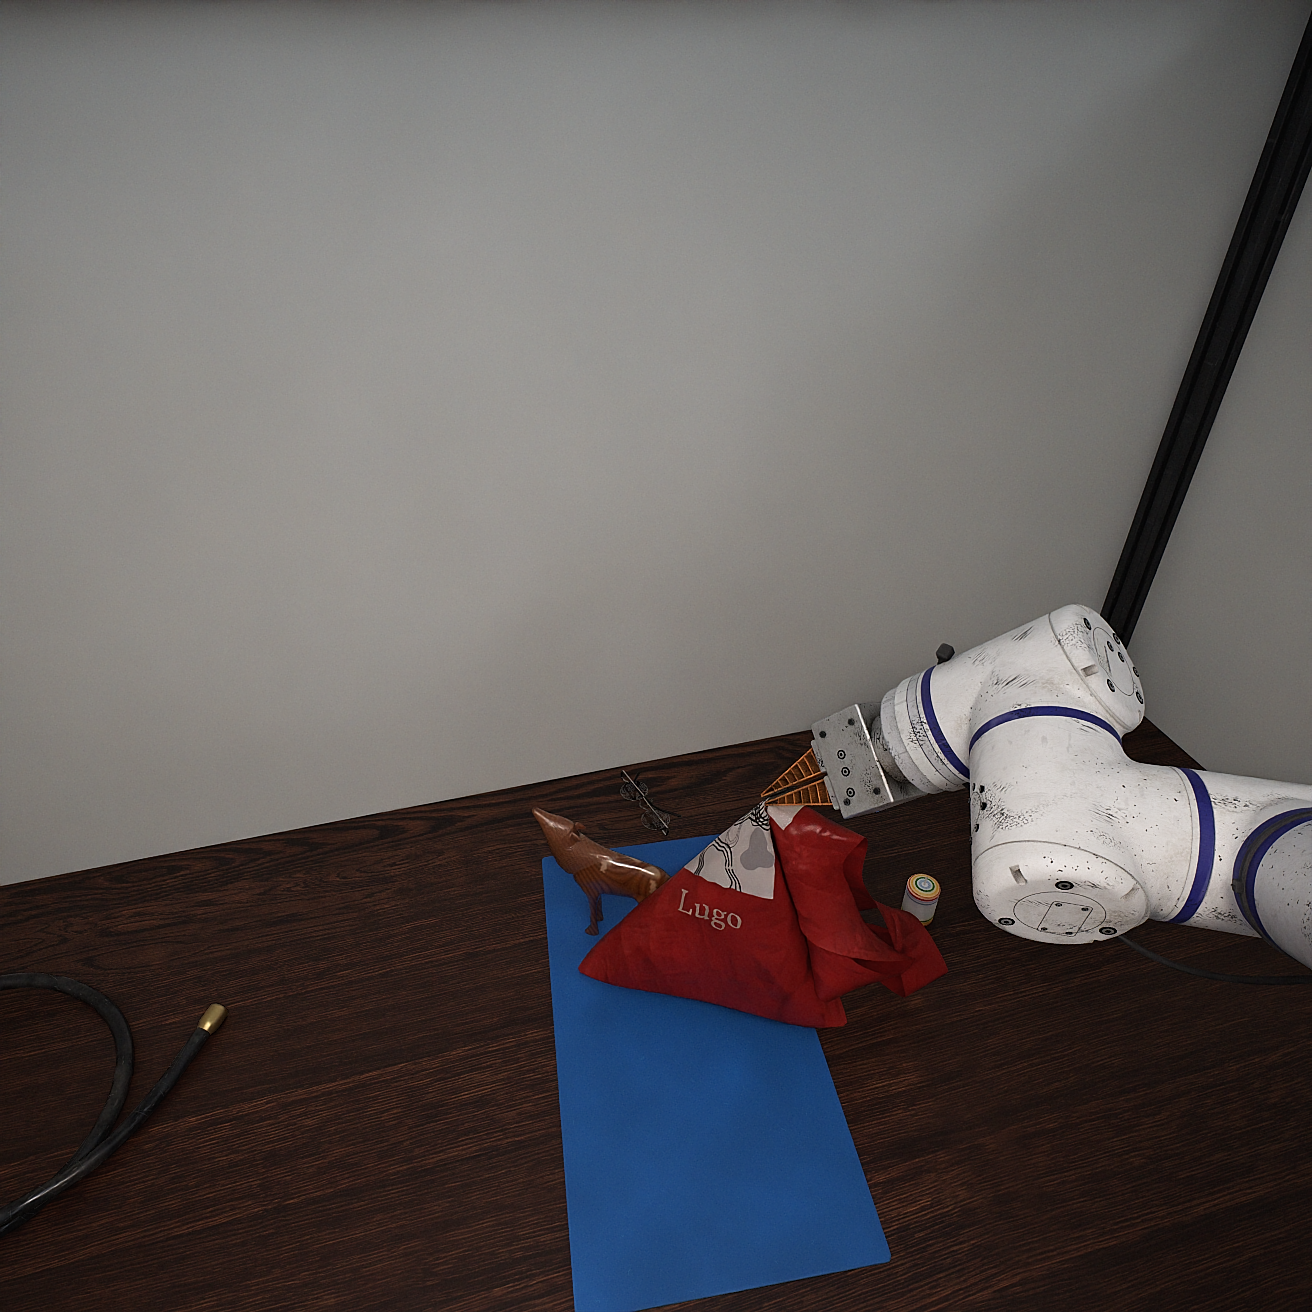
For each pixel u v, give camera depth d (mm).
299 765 1175
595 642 1184
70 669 1012
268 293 843
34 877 1169
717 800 1269
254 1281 789
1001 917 554
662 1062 947
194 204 787
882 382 1069
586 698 1236
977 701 634
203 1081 941
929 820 1230
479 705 1195
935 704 663
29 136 731
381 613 1075
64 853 1159
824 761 757
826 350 1026
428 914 1114
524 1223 823
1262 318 1097
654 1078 933
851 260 972
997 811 553
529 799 1277
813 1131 885
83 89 723
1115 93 941
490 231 862
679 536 1121
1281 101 990
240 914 1119
